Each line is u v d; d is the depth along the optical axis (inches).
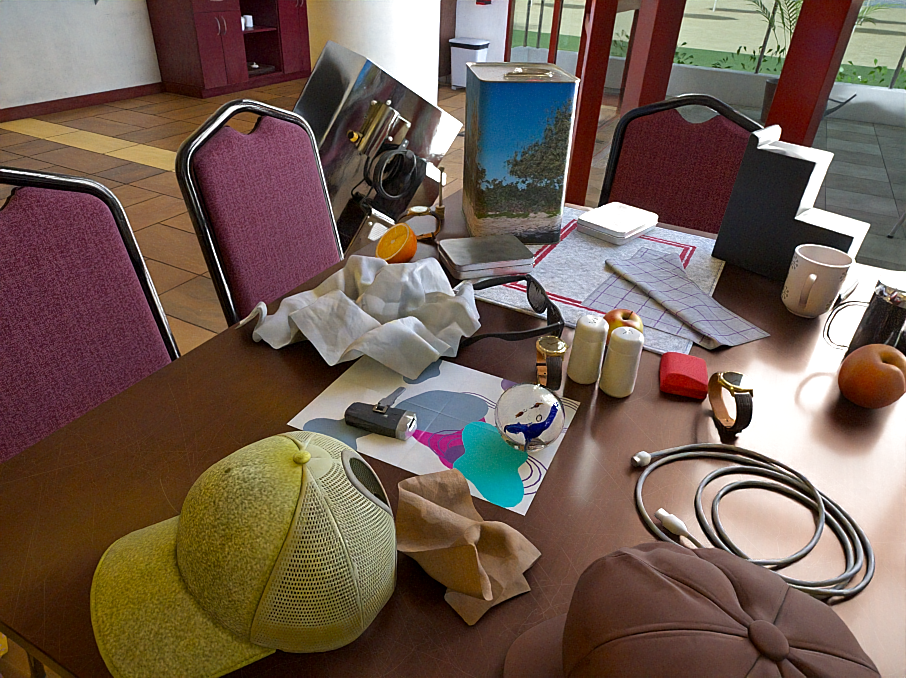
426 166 99.36
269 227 53.72
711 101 61.94
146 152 160.85
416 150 100.76
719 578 17.10
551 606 21.21
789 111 65.34
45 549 22.21
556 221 46.10
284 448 19.69
